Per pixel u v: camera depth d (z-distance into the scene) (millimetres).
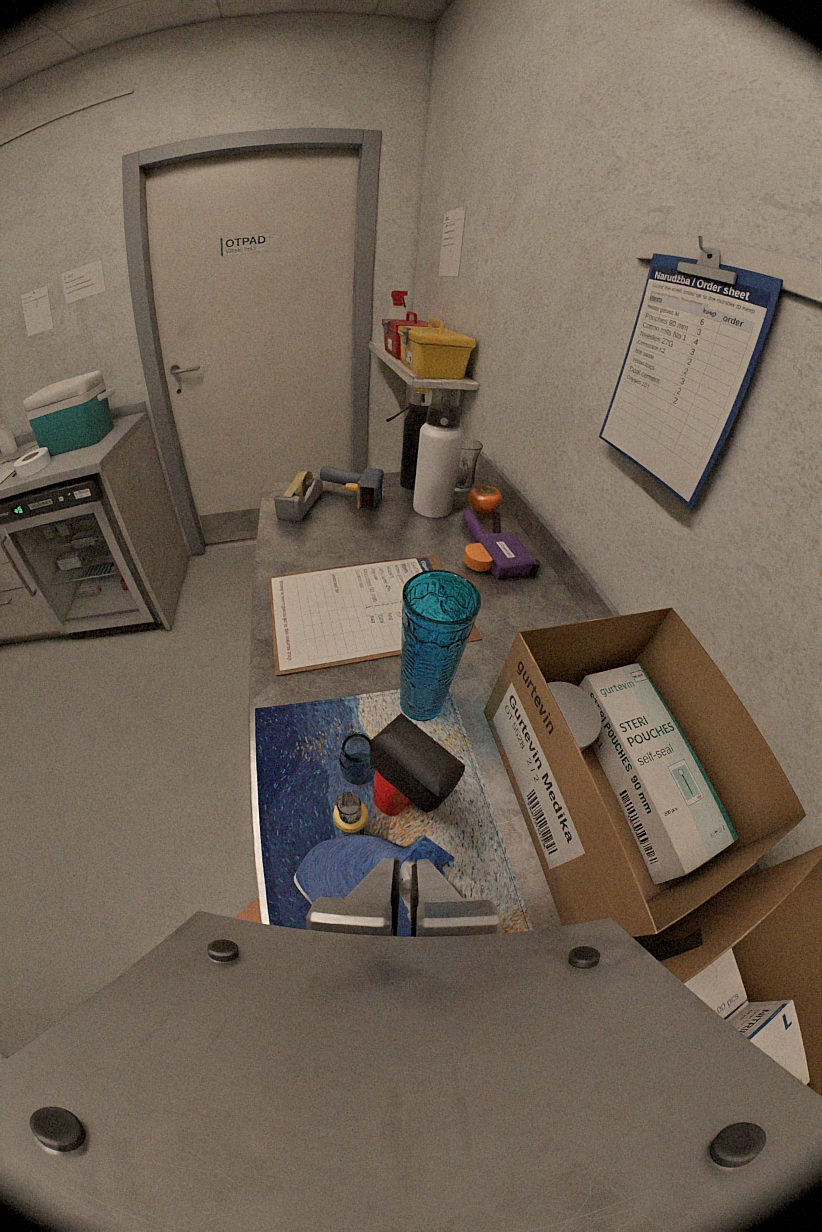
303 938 64
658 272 356
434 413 719
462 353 964
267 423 1807
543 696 376
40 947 711
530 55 261
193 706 1484
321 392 1758
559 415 711
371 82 626
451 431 741
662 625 485
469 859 397
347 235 1223
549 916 349
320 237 1208
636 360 456
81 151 517
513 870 388
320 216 1134
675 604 510
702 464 395
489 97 462
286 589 681
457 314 1058
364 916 75
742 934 162
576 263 519
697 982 225
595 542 681
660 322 390
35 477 1043
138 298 1122
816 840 259
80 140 471
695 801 374
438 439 741
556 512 790
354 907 80
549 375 708
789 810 275
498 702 486
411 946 63
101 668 1557
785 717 330
